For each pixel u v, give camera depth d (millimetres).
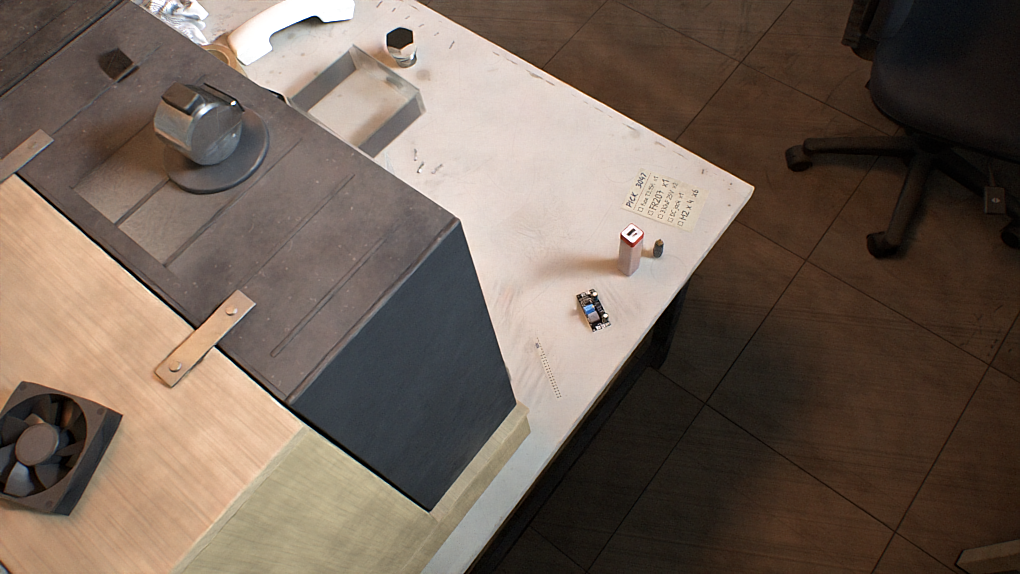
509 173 1077
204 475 397
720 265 1807
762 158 1931
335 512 519
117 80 528
